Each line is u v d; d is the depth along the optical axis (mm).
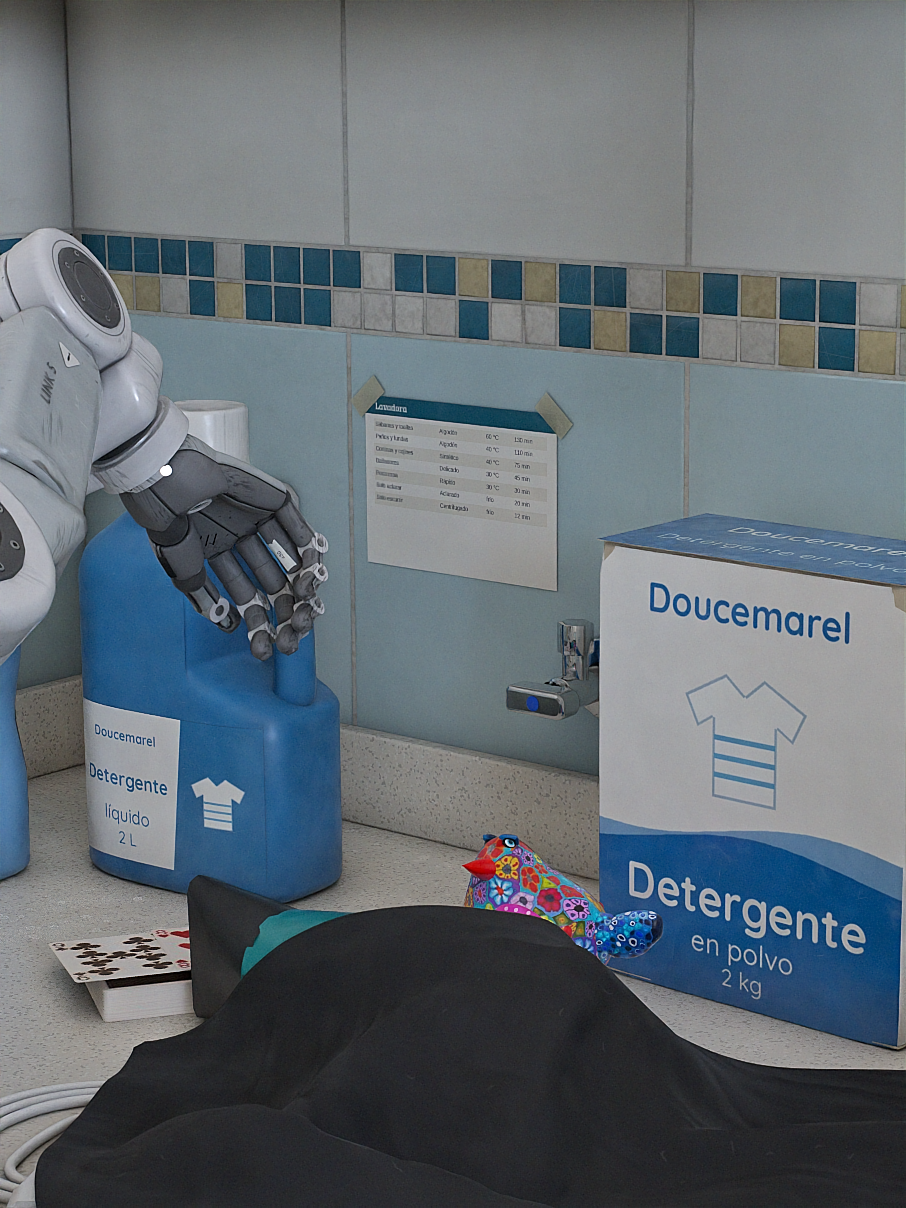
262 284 1709
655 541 1391
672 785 1394
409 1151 1163
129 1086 1276
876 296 1428
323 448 1698
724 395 1500
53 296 1011
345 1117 1153
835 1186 1154
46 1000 1410
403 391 1649
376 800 1701
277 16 1662
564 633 1543
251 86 1686
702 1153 1181
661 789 1400
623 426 1547
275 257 1697
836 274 1442
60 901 1568
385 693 1700
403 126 1613
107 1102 1259
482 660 1645
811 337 1458
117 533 1571
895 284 1420
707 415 1509
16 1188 1157
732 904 1381
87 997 1414
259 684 1556
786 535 1405
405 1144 1165
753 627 1344
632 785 1412
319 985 1272
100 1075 1309
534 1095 1171
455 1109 1179
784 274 1463
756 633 1343
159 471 1066
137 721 1571
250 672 1566
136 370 1045
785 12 1434
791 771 1342
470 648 1649
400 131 1615
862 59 1409
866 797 1315
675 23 1479
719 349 1497
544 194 1555
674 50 1482
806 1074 1298
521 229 1570
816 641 1320
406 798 1684
